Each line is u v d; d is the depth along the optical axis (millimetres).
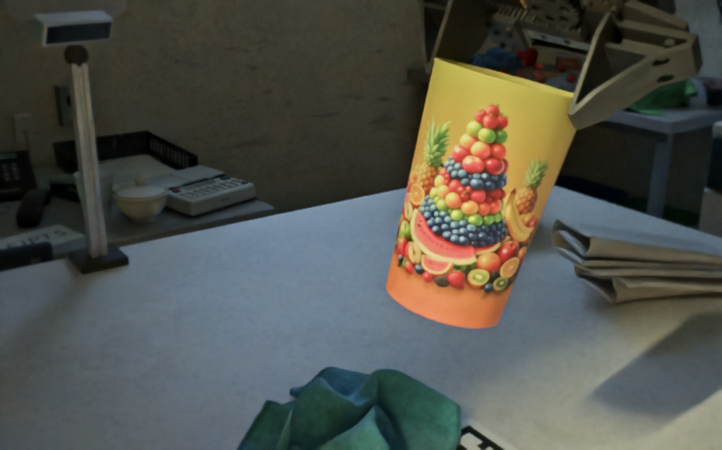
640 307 888
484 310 398
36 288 927
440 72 383
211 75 2291
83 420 670
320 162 2603
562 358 776
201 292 919
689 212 2365
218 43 2278
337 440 610
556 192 1304
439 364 763
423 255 393
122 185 1861
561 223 968
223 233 1108
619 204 2449
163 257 1021
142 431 655
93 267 969
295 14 2402
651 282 862
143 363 762
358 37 2562
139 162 2060
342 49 2537
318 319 854
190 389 718
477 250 384
